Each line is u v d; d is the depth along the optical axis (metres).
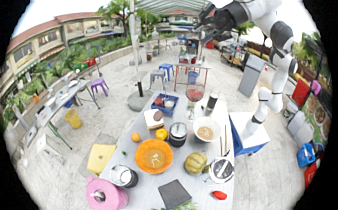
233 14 0.151
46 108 0.598
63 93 0.847
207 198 0.233
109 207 0.135
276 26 0.099
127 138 0.474
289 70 0.229
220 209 0.178
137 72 1.224
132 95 1.501
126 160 0.376
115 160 0.368
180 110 0.648
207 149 0.420
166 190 0.228
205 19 0.210
